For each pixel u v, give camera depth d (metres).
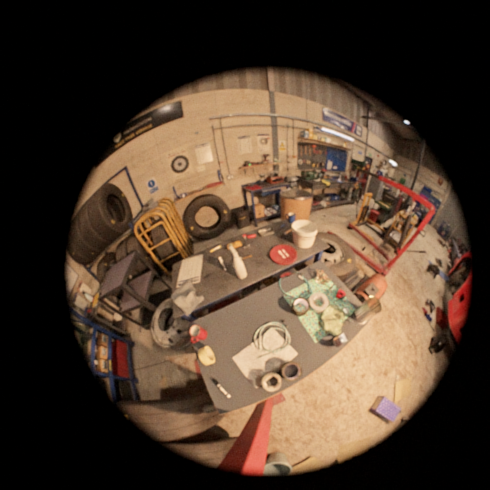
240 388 0.530
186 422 0.341
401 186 0.973
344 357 1.190
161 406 0.331
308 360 0.615
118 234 1.115
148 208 1.297
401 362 0.912
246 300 0.890
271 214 2.966
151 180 1.430
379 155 3.191
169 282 2.074
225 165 2.029
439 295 1.299
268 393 0.510
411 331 1.131
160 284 2.055
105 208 0.733
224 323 0.788
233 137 1.644
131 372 0.857
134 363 1.041
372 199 4.600
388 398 0.661
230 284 0.891
